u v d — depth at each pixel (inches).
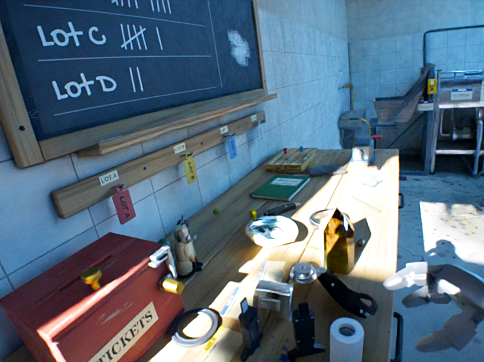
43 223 21.21
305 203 36.44
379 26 135.42
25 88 18.73
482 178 111.26
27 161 18.93
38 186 20.79
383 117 126.17
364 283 21.43
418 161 141.02
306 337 15.86
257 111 53.60
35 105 19.42
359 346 13.87
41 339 13.50
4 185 18.67
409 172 125.39
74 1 21.22
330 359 15.20
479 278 13.23
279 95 62.95
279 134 63.82
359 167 46.29
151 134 25.97
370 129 126.97
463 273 13.81
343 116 124.74
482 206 90.83
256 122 50.38
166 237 32.96
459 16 118.33
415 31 128.95
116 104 25.64
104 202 26.11
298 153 54.70
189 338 18.84
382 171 43.16
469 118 129.95
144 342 17.80
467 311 13.31
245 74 46.92
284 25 64.24
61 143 21.08
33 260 20.55
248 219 34.59
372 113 152.46
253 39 48.89
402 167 136.50
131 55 26.72
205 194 40.27
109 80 24.80
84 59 22.52
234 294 22.35
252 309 16.39
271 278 23.57
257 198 40.08
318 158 54.15
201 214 37.67
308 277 22.35
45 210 21.32
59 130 21.15
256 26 49.10
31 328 13.33
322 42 96.45
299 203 36.04
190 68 34.59
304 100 79.52
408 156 150.81
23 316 13.91
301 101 77.12
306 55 80.05
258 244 28.96
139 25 27.26
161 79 30.45
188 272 25.20
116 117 25.75
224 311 20.74
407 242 79.60
